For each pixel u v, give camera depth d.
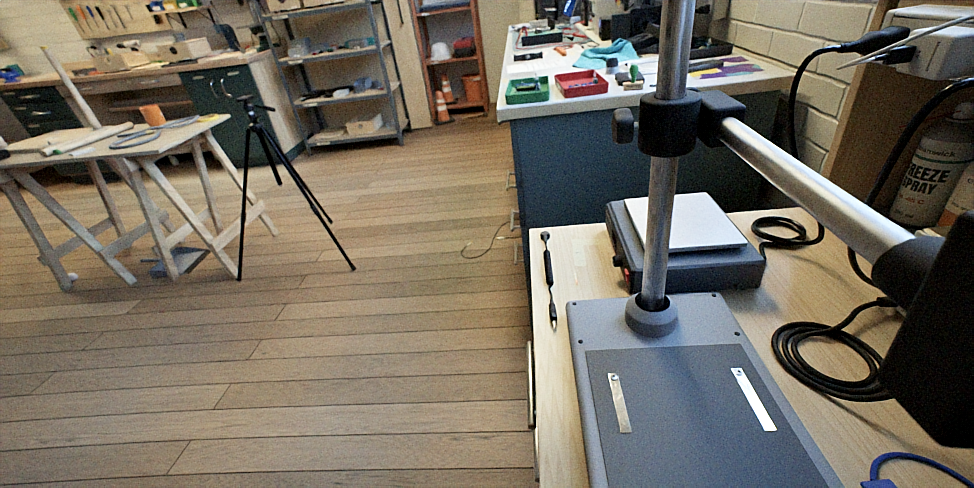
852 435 0.403
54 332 2.097
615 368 0.469
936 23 0.451
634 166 1.211
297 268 2.305
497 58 4.497
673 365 0.462
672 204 0.433
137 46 3.804
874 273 0.200
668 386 0.441
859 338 0.493
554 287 0.640
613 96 1.106
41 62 4.181
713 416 0.407
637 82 1.121
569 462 0.413
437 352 1.651
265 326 1.920
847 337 0.492
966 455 0.381
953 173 0.595
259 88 3.487
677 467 0.372
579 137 1.178
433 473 1.244
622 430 0.406
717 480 0.359
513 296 1.876
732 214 0.744
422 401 1.465
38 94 3.614
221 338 1.889
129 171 1.951
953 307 0.161
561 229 0.776
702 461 0.373
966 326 0.157
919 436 0.397
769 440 0.382
